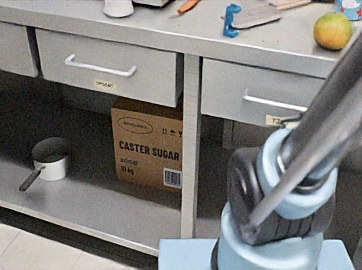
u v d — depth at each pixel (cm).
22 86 213.1
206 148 178.3
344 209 150.7
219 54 89.6
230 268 65.9
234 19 96.3
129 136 148.8
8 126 189.1
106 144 179.4
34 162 158.4
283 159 52.6
